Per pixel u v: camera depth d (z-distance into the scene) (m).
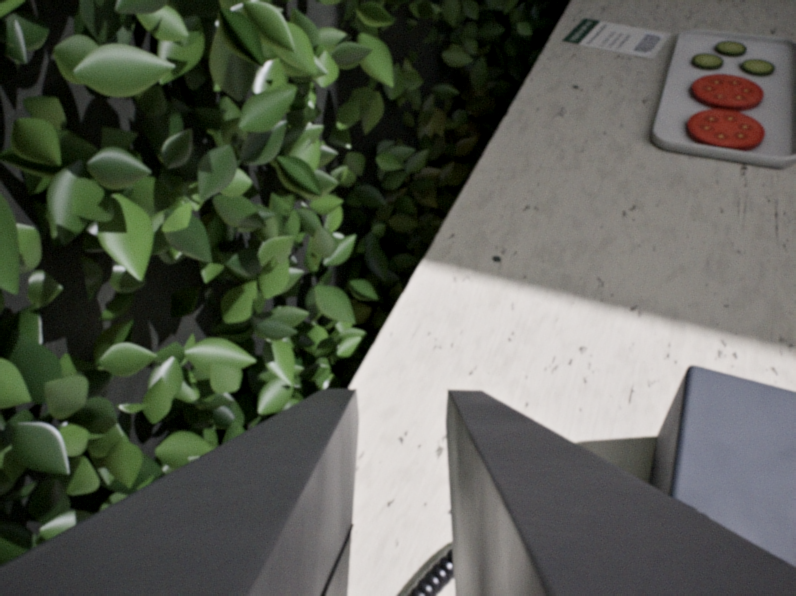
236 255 0.362
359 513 0.370
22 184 0.257
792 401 0.317
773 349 0.432
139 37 0.294
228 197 0.352
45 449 0.247
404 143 0.641
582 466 0.063
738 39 0.740
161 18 0.256
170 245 0.295
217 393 0.380
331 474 0.076
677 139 0.610
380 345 0.459
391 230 0.651
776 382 0.413
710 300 0.467
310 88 0.418
